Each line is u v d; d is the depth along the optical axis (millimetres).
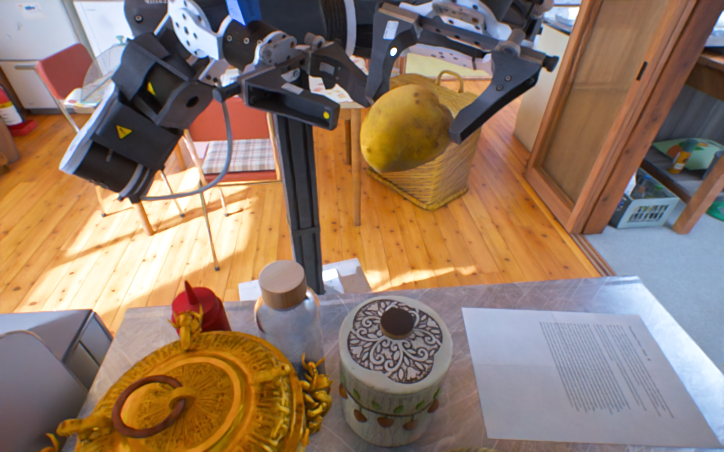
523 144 2870
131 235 1983
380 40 361
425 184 2124
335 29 569
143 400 283
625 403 522
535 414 508
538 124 2656
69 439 473
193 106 449
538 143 2312
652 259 1927
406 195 2274
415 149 341
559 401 523
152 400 281
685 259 1933
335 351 575
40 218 2074
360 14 569
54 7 2612
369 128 342
